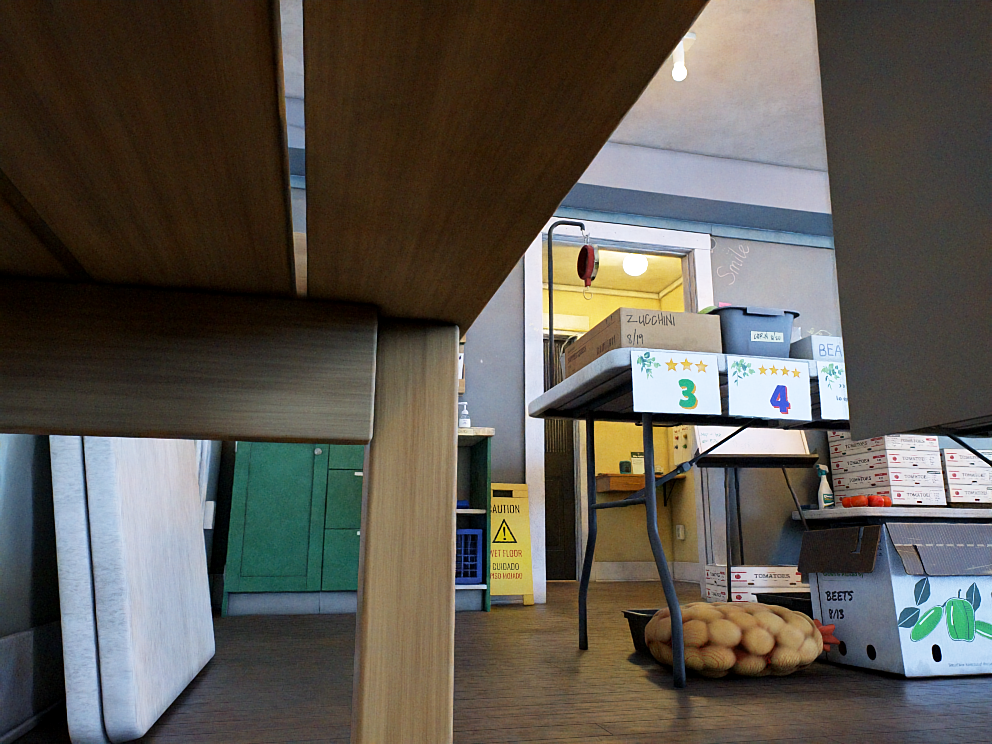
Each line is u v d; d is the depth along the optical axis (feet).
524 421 13.358
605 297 21.912
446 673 1.023
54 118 0.598
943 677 5.705
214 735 3.914
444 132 0.616
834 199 0.362
